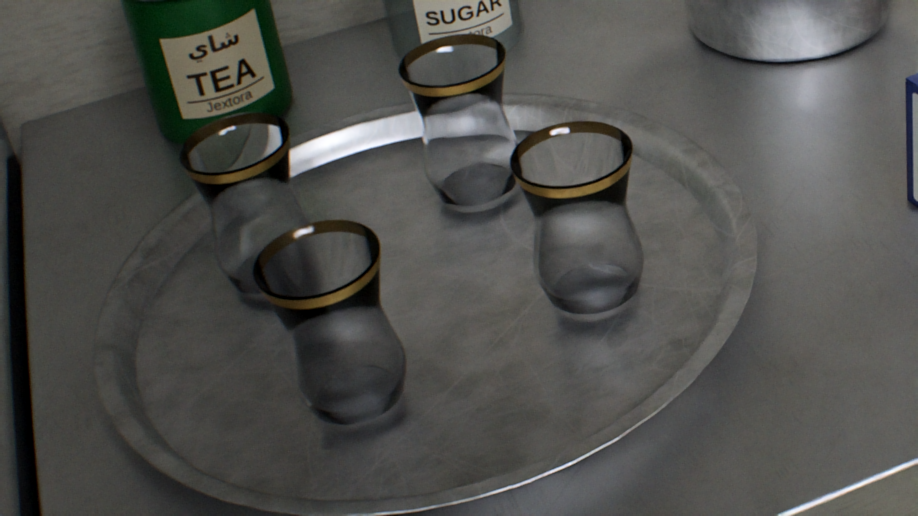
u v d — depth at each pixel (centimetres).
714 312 69.6
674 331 68.5
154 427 63.0
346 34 96.2
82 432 63.3
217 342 68.3
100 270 74.1
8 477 60.5
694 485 60.6
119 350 66.3
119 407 62.2
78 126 87.3
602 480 60.9
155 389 65.3
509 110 84.1
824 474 61.0
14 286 75.2
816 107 86.0
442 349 67.7
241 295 71.4
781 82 88.6
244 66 83.0
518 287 71.6
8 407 64.7
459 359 67.1
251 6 82.5
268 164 66.9
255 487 59.9
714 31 90.5
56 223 78.0
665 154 80.1
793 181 79.5
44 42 86.7
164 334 68.8
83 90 89.6
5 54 85.6
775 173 80.3
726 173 77.1
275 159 67.2
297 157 81.0
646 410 62.0
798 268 73.0
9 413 64.4
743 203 74.8
